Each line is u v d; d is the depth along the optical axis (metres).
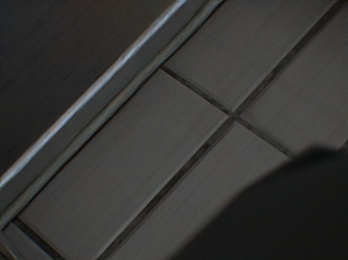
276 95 0.428
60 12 0.454
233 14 0.457
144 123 0.438
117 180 0.426
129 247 0.408
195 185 0.416
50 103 0.429
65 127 0.426
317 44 0.437
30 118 0.427
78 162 0.436
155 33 0.439
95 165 0.433
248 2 0.458
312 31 0.441
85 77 0.431
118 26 0.441
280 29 0.446
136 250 0.407
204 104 0.435
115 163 0.431
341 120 0.414
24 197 0.427
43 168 0.430
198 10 0.454
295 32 0.443
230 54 0.446
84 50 0.439
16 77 0.441
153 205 0.416
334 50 0.433
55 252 0.416
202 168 0.419
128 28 0.439
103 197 0.424
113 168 0.430
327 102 0.420
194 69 0.446
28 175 0.425
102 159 0.434
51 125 0.423
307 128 0.416
